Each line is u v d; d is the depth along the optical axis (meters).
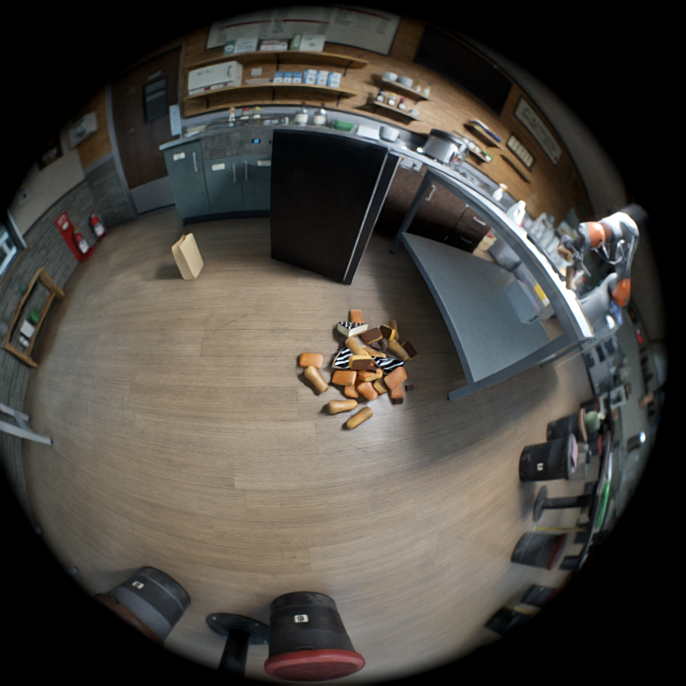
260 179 1.093
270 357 0.896
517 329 1.053
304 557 0.493
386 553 0.525
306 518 0.593
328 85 0.561
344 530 0.581
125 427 0.580
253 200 1.251
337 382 0.857
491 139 0.685
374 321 1.094
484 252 2.214
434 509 0.647
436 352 1.075
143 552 0.275
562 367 1.478
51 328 0.573
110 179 0.729
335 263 1.063
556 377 1.319
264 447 0.711
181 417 0.689
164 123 0.566
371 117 0.929
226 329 0.922
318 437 0.768
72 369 0.566
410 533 0.582
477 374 0.770
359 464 0.735
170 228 1.284
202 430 0.688
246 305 1.007
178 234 1.245
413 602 0.320
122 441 0.543
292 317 1.017
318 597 0.349
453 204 1.237
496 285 1.275
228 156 0.858
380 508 0.645
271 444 0.722
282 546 0.510
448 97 0.496
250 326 0.953
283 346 0.933
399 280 1.317
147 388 0.700
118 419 0.582
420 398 0.920
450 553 0.499
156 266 1.048
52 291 0.563
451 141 0.776
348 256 0.991
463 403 0.944
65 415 0.425
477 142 0.877
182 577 0.278
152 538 0.352
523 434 0.896
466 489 0.701
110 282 0.918
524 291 1.068
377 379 0.861
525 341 1.018
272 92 0.638
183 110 0.524
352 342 0.918
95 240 1.122
